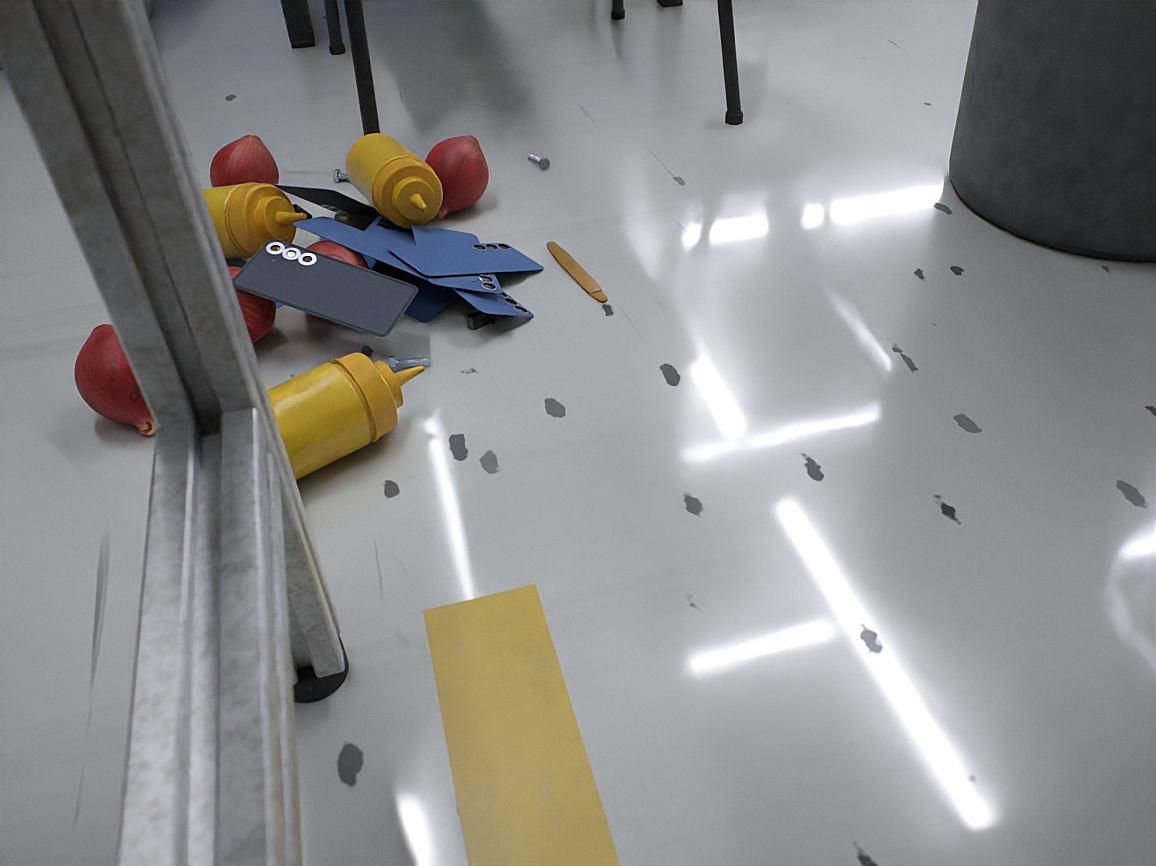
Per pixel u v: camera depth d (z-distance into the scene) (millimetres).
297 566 483
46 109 319
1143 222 883
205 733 302
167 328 392
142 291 369
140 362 387
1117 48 801
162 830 268
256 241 867
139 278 366
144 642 318
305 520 508
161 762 284
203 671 321
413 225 935
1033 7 842
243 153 987
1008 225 959
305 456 668
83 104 330
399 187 910
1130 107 823
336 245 834
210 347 392
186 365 405
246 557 347
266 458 429
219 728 293
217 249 399
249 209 859
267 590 343
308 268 807
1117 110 830
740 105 1184
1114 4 785
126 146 334
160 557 348
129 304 370
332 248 828
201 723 305
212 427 428
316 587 498
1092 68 823
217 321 386
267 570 352
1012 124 907
